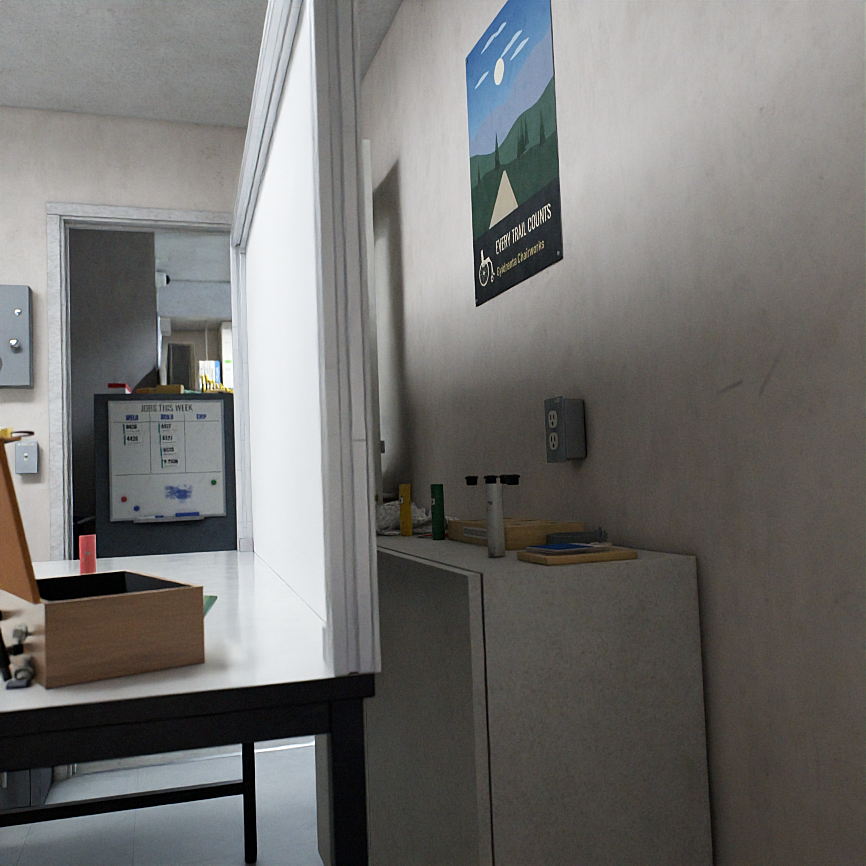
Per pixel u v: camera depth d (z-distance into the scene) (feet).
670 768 3.805
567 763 3.654
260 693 2.582
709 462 3.865
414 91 8.032
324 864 6.861
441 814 3.970
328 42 2.781
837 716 3.163
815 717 3.269
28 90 9.896
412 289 8.211
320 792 6.973
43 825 8.628
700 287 3.904
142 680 2.699
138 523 14.543
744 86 3.591
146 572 6.131
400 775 4.637
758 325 3.536
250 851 7.598
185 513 14.592
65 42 8.868
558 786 3.634
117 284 18.722
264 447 6.387
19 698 2.525
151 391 15.133
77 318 18.422
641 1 4.325
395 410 8.868
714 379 3.819
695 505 3.971
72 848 8.047
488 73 6.256
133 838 8.223
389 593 4.786
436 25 7.388
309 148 3.815
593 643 3.730
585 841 3.655
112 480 14.425
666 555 4.013
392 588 4.723
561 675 3.673
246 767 7.636
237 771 10.026
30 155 10.340
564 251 5.181
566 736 3.661
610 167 4.646
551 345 5.373
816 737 3.266
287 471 4.934
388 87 8.895
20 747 2.423
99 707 2.457
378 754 5.096
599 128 4.752
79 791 9.562
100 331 18.548
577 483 5.076
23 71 9.445
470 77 6.606
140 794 7.418
